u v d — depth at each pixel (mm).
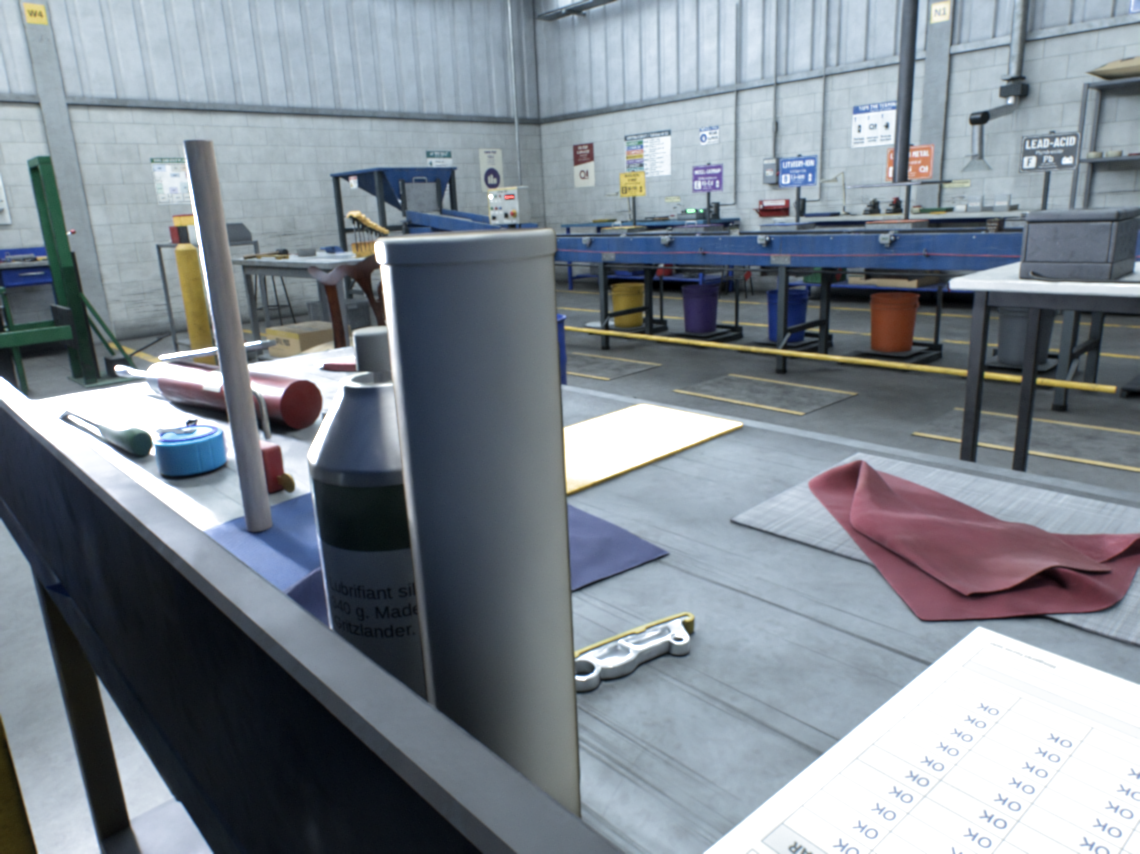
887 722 352
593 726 368
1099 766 319
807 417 4046
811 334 5939
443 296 217
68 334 5651
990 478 652
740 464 719
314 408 930
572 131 11154
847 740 341
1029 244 1954
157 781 1637
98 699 1190
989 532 516
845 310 7618
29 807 1582
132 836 1231
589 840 153
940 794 308
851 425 3868
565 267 11851
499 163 11201
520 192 6377
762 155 9029
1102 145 6655
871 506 562
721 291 9701
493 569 238
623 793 326
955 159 7526
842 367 5155
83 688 1173
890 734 344
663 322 6994
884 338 5147
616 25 10184
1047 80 6846
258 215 8966
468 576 239
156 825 1251
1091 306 1876
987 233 3997
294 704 222
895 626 439
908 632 433
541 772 262
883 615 451
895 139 2076
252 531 618
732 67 9076
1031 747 331
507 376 225
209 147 550
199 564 286
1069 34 6662
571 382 5134
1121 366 4781
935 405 4143
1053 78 6811
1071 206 6515
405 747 182
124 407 1081
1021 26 6763
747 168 9208
